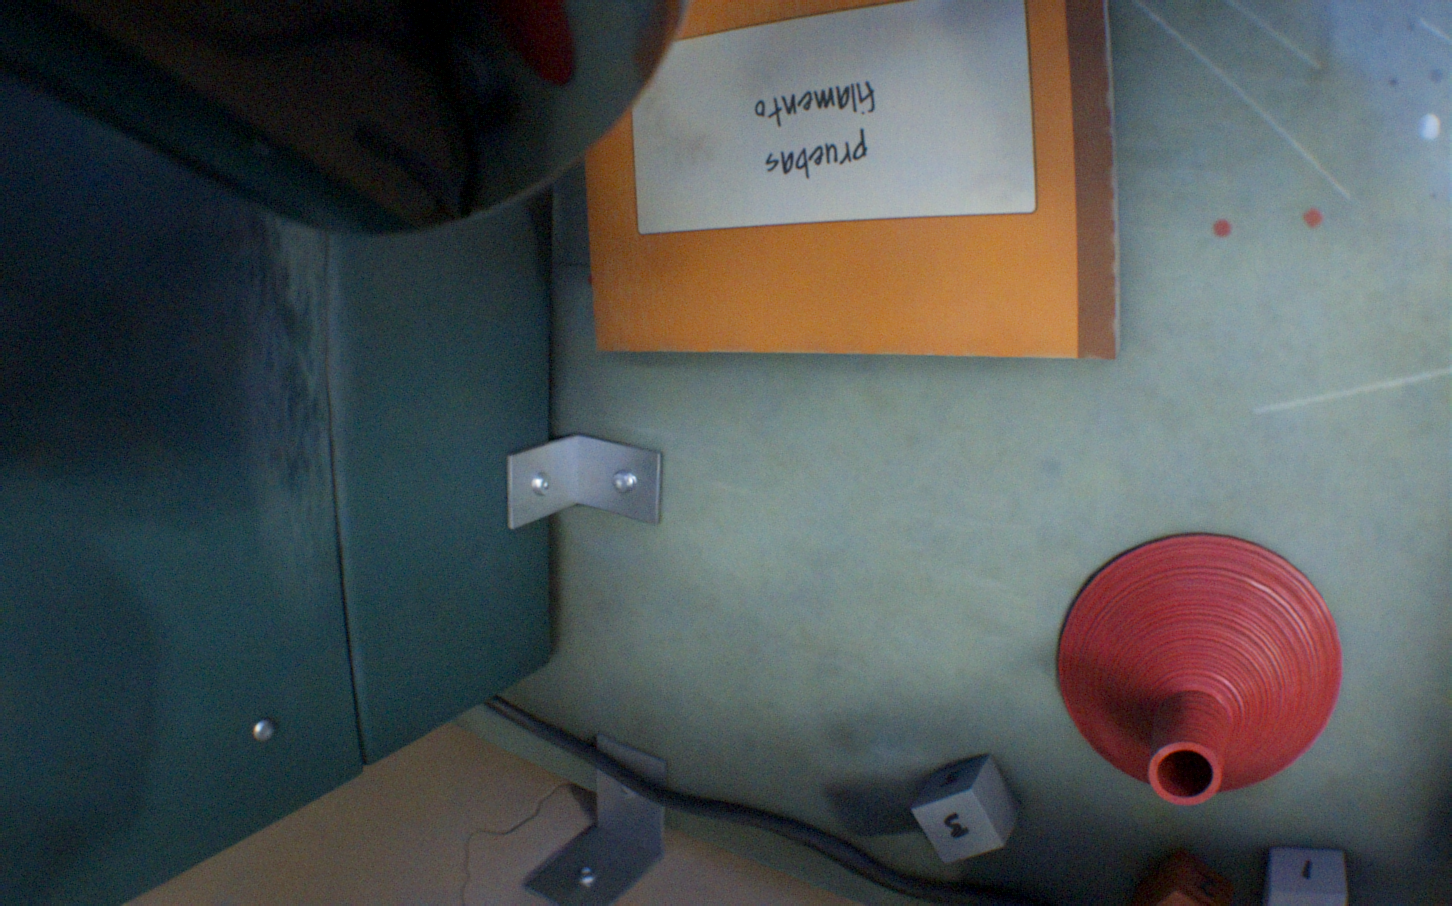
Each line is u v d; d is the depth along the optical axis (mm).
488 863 298
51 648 149
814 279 229
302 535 203
